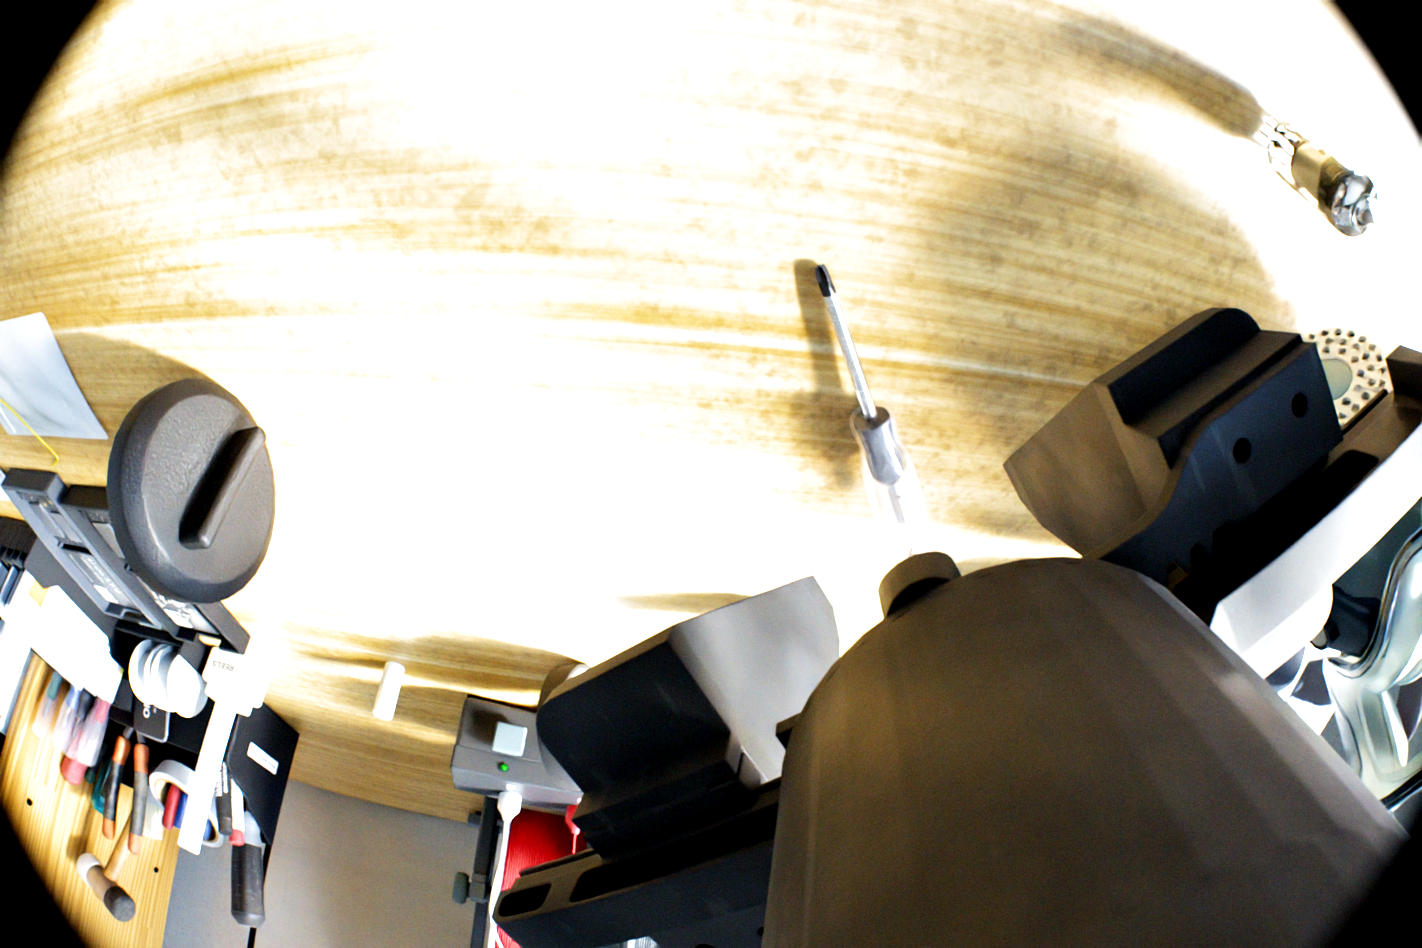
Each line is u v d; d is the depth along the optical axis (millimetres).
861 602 326
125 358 223
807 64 151
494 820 502
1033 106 151
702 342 219
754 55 150
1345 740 1113
